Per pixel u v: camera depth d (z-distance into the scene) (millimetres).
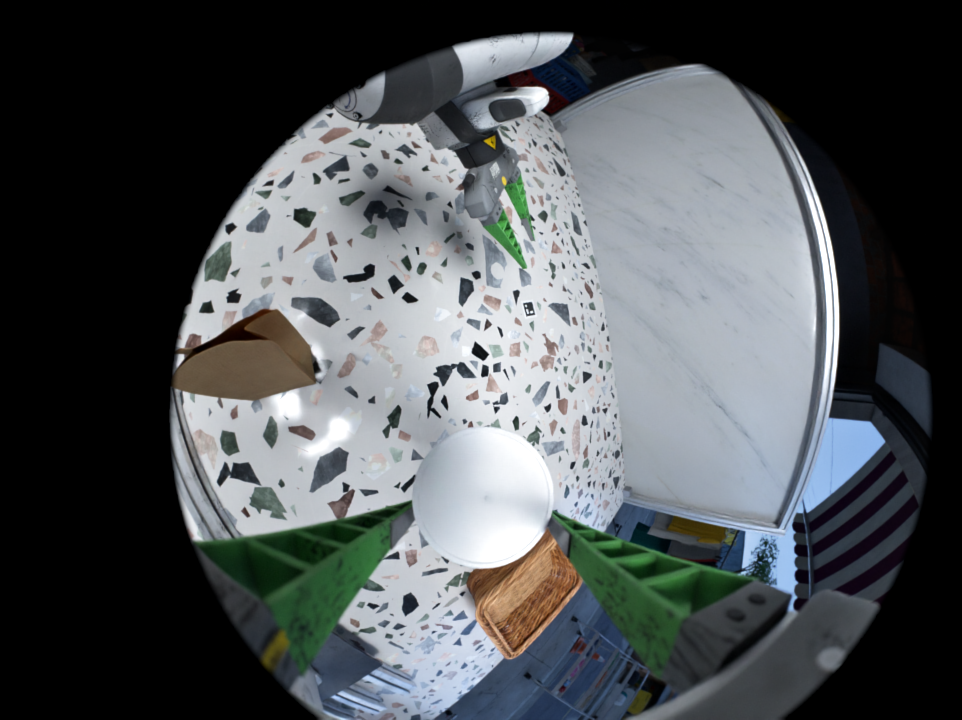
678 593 51
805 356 417
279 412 174
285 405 180
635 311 704
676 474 847
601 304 750
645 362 758
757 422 579
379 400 281
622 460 983
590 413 732
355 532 56
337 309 219
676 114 284
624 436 941
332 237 186
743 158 270
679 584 51
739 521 694
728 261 462
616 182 526
